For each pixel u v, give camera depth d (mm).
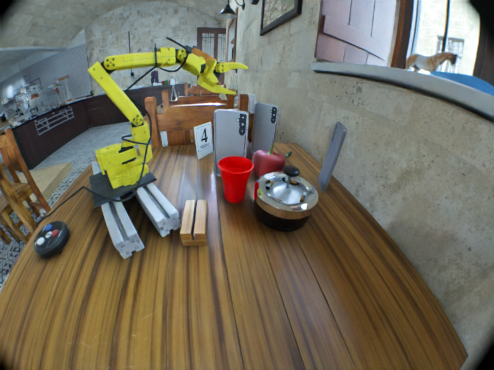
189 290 208
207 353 146
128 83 3535
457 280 143
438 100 172
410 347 120
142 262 233
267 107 463
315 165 531
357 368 120
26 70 2145
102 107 3380
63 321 130
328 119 503
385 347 132
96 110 3371
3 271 565
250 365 138
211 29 3067
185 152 551
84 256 219
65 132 2629
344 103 421
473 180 132
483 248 107
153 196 305
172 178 423
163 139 2717
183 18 2903
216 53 3449
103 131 3237
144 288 200
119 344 134
